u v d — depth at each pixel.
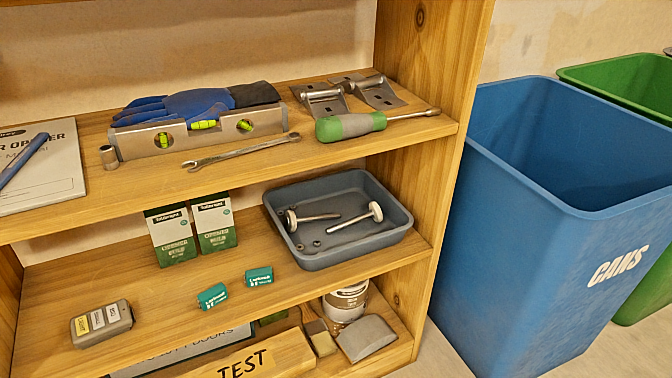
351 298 0.946
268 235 0.823
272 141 0.584
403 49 0.734
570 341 0.934
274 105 0.595
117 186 0.501
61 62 0.638
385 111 0.677
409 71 0.734
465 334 0.982
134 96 0.709
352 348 0.912
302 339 0.915
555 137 1.038
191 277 0.733
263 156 0.561
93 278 0.728
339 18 0.795
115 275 0.734
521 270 0.744
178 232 0.724
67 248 0.801
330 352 0.925
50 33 0.613
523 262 0.734
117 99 0.700
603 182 0.949
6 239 0.443
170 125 0.544
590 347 1.068
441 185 0.731
